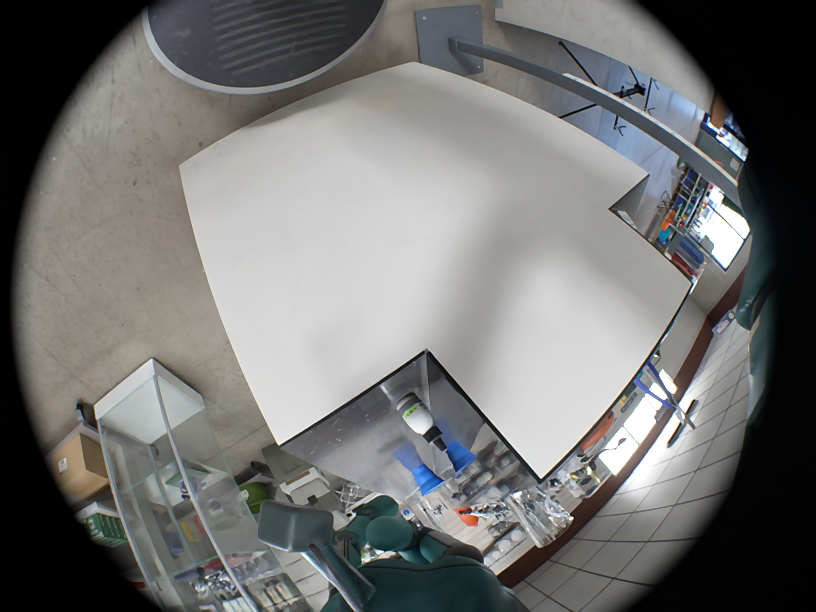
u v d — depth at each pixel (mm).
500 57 830
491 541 3732
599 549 3412
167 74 563
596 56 1373
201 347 1235
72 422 934
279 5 443
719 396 3665
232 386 1502
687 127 3650
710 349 5952
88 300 776
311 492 1960
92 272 742
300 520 97
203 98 678
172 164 745
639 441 5635
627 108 597
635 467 5288
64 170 506
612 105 631
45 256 580
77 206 597
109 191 652
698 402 4540
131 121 580
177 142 713
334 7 503
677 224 6313
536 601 3244
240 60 490
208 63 455
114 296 846
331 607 114
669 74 553
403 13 794
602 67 1471
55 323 706
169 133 680
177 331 1110
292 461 2044
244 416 1719
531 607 3145
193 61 432
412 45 902
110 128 547
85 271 720
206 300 1118
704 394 4486
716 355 5178
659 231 5693
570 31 744
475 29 944
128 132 594
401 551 167
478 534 3822
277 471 1992
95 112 485
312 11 488
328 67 610
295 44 528
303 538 96
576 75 1411
